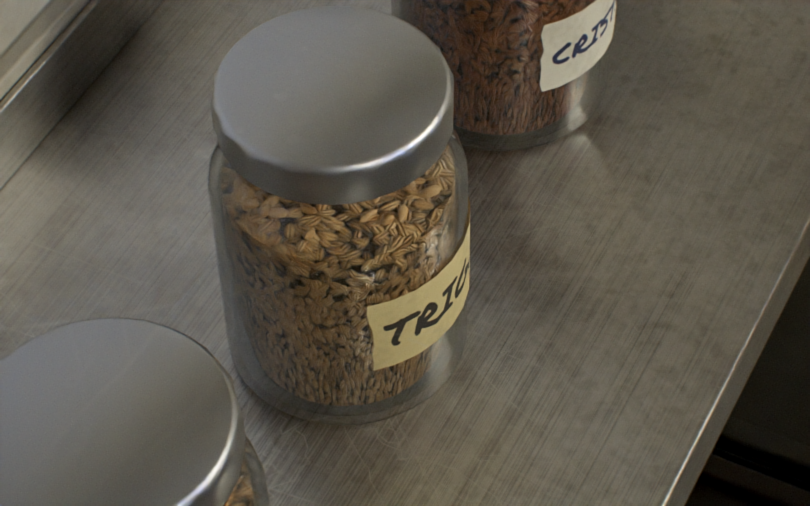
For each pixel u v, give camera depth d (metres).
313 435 0.621
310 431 0.622
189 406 0.490
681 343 0.642
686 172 0.690
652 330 0.646
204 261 0.668
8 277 0.665
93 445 0.483
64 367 0.498
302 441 0.620
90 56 0.715
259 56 0.569
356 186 0.547
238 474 0.490
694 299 0.654
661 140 0.700
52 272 0.666
